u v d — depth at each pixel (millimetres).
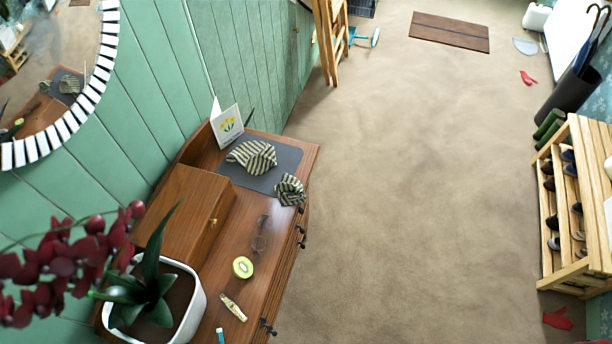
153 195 940
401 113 2288
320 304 1617
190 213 882
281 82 1910
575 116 1698
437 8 2997
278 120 2039
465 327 1544
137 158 860
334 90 2412
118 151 784
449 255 1743
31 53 488
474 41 2722
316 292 1648
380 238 1799
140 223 867
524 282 1652
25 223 571
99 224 451
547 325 1528
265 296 872
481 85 2440
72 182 666
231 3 1131
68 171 650
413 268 1709
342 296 1637
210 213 882
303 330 1552
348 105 2331
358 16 2914
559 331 1509
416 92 2397
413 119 2258
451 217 1862
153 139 908
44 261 379
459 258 1733
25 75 489
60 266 396
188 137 1083
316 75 2500
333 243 1786
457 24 2849
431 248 1766
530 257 1724
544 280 1574
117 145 778
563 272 1438
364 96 2378
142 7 734
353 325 1563
